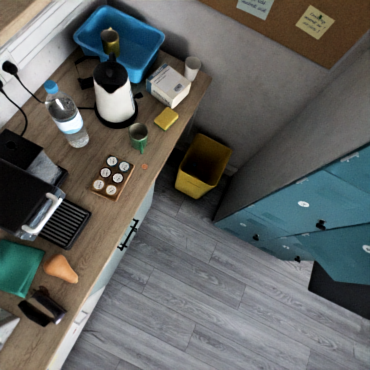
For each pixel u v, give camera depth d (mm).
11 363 707
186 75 1110
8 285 759
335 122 743
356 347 1764
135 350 1526
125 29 1110
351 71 814
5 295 756
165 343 1566
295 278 1847
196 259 1765
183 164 1734
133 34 1116
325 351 1719
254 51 1020
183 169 1965
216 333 1635
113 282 1625
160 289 1661
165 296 1653
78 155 937
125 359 1503
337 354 1726
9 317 704
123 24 1093
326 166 672
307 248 1204
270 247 1610
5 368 702
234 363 1598
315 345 1720
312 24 829
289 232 1220
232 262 1803
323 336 1749
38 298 743
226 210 1547
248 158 1744
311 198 846
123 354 1509
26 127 909
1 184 578
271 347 1667
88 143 959
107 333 1529
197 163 1957
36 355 723
